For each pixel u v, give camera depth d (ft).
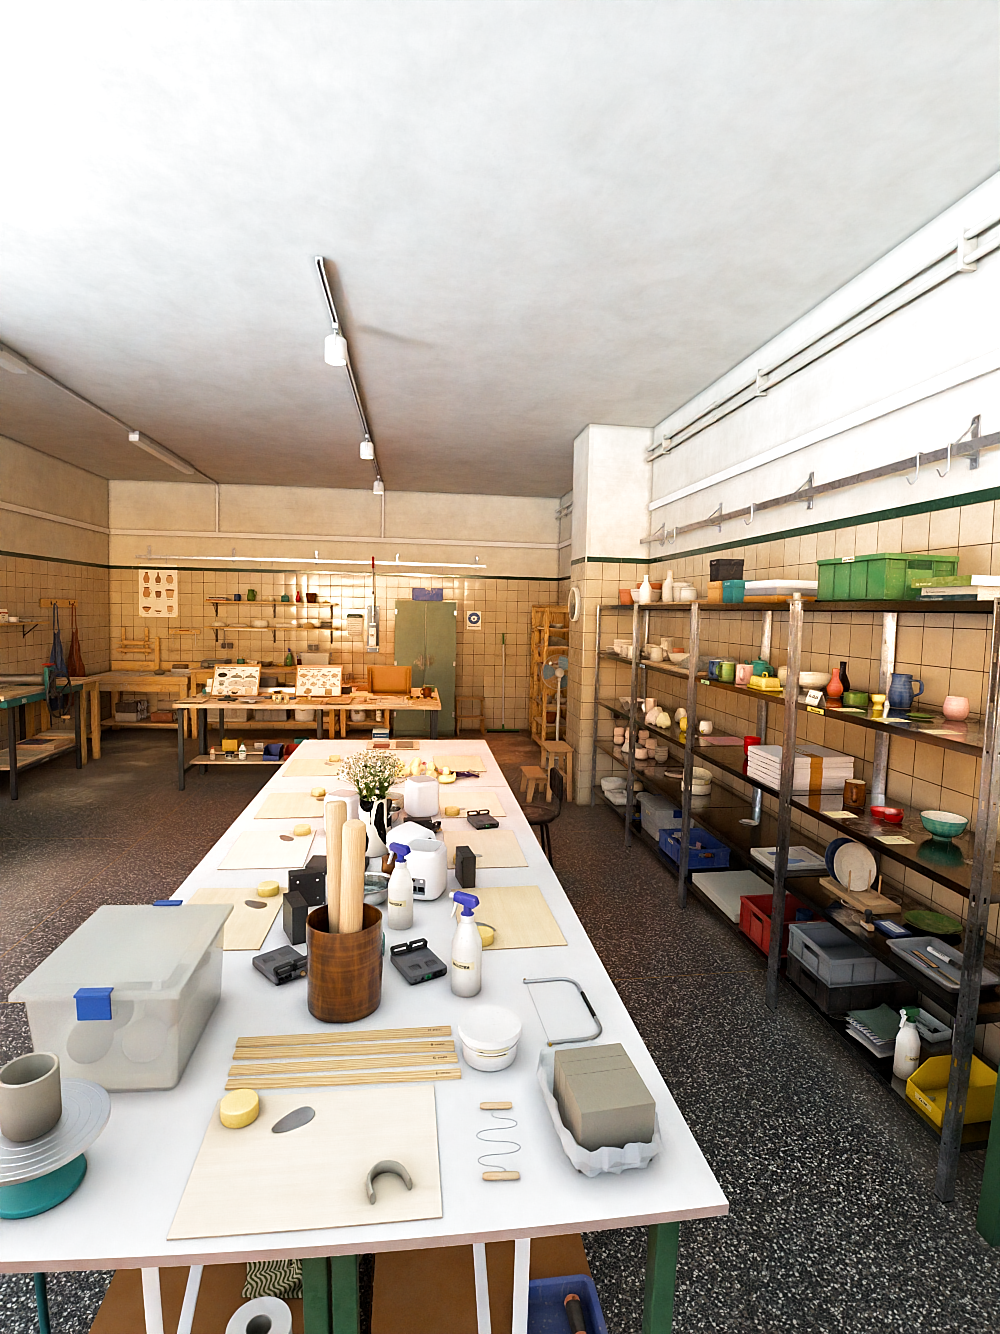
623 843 16.018
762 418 12.639
